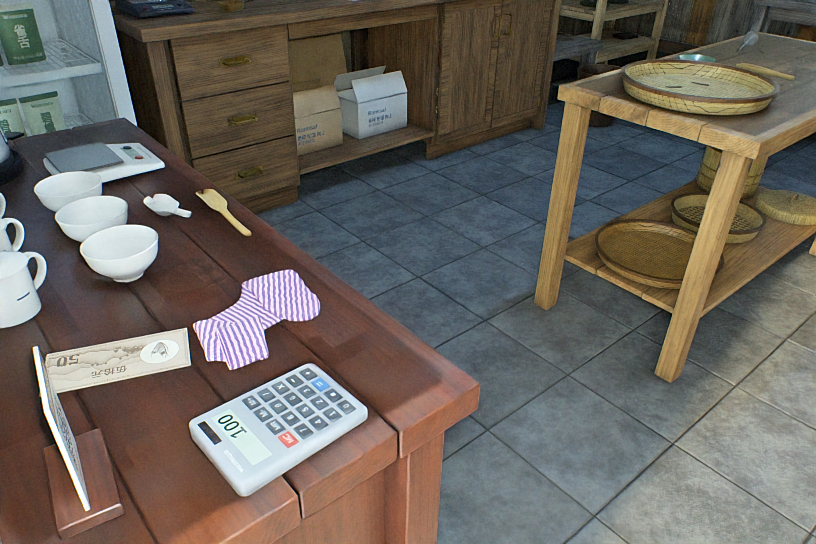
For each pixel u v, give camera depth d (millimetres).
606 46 4052
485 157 3206
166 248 893
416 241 2449
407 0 2554
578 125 1726
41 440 588
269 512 527
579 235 2510
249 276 833
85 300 782
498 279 2227
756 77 1664
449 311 2059
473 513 1405
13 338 715
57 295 789
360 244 2424
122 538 503
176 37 2026
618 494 1460
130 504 530
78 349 700
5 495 536
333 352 703
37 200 1015
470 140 3301
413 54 2965
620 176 3018
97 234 826
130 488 544
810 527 1387
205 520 519
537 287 2062
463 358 1857
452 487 1464
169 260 864
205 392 646
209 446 560
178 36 2029
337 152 2800
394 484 725
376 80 2910
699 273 1589
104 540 501
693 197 2284
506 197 2802
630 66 1727
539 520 1392
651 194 2850
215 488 545
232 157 2380
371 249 2393
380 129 3002
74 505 513
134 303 778
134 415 617
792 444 1592
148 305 774
